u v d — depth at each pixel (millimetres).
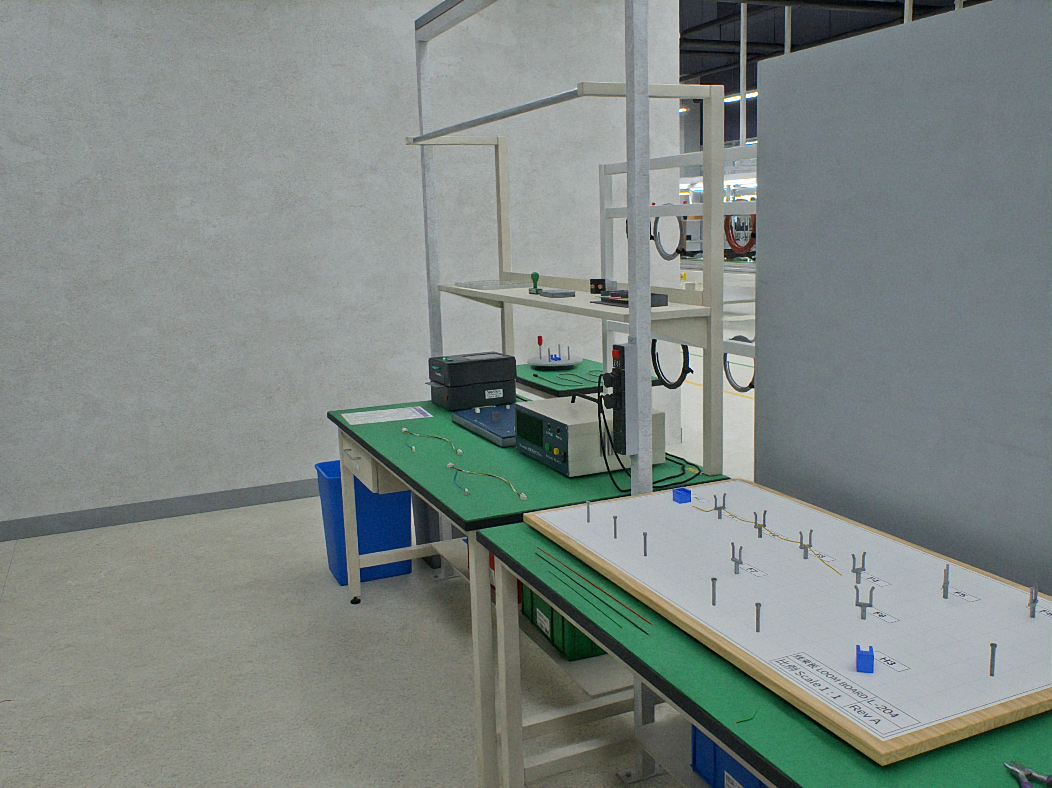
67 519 4623
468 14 3092
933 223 1880
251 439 4940
